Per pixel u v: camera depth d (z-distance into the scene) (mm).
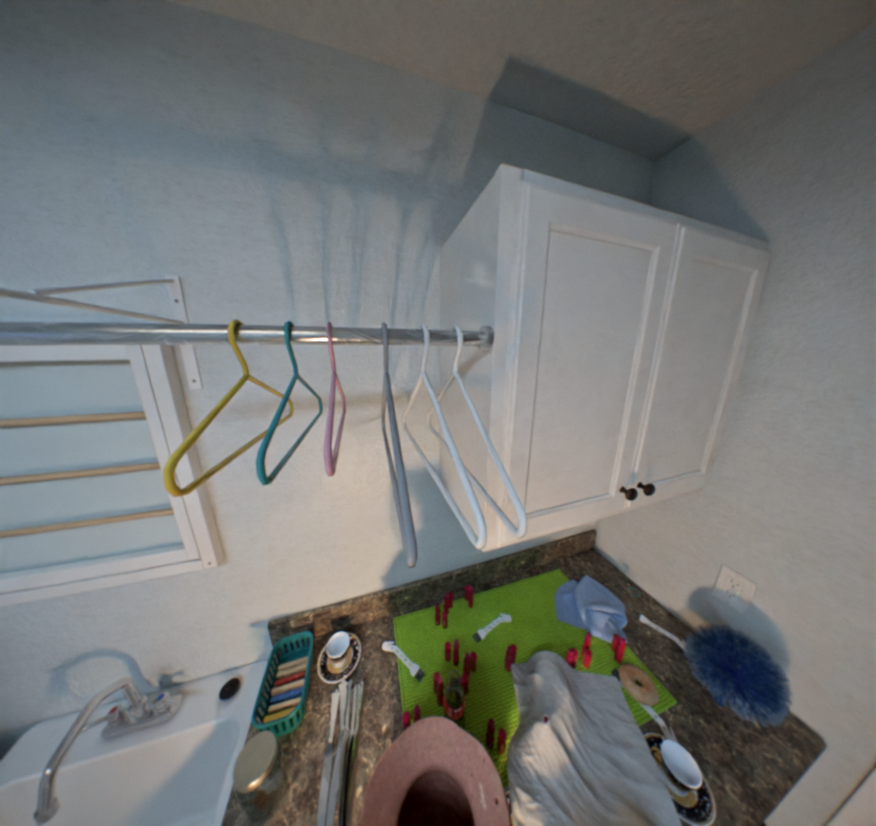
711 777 463
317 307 557
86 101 380
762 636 594
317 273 543
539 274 360
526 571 958
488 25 432
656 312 451
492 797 294
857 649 464
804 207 496
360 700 578
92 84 378
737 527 632
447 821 402
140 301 460
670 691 597
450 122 556
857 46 414
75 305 294
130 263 444
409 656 680
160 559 540
